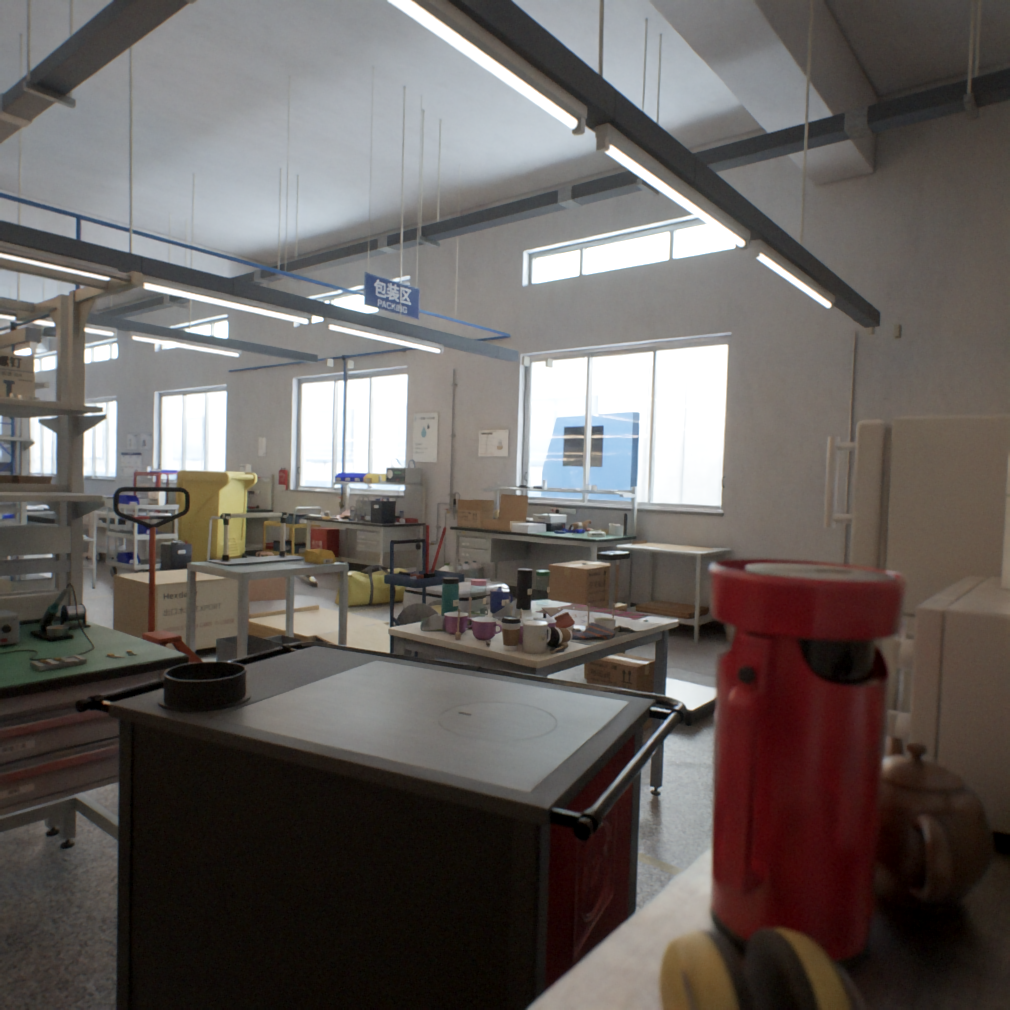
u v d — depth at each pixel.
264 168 7.652
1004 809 0.862
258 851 1.256
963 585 1.137
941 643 0.903
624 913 1.448
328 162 7.455
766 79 4.604
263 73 5.829
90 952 1.993
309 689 1.533
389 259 9.473
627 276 7.315
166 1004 1.362
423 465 9.124
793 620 0.612
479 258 8.521
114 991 1.848
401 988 1.133
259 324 11.312
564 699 1.519
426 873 1.109
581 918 1.207
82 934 2.069
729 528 6.686
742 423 6.602
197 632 5.109
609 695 1.558
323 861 1.195
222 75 5.877
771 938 0.537
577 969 0.620
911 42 5.166
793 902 0.628
